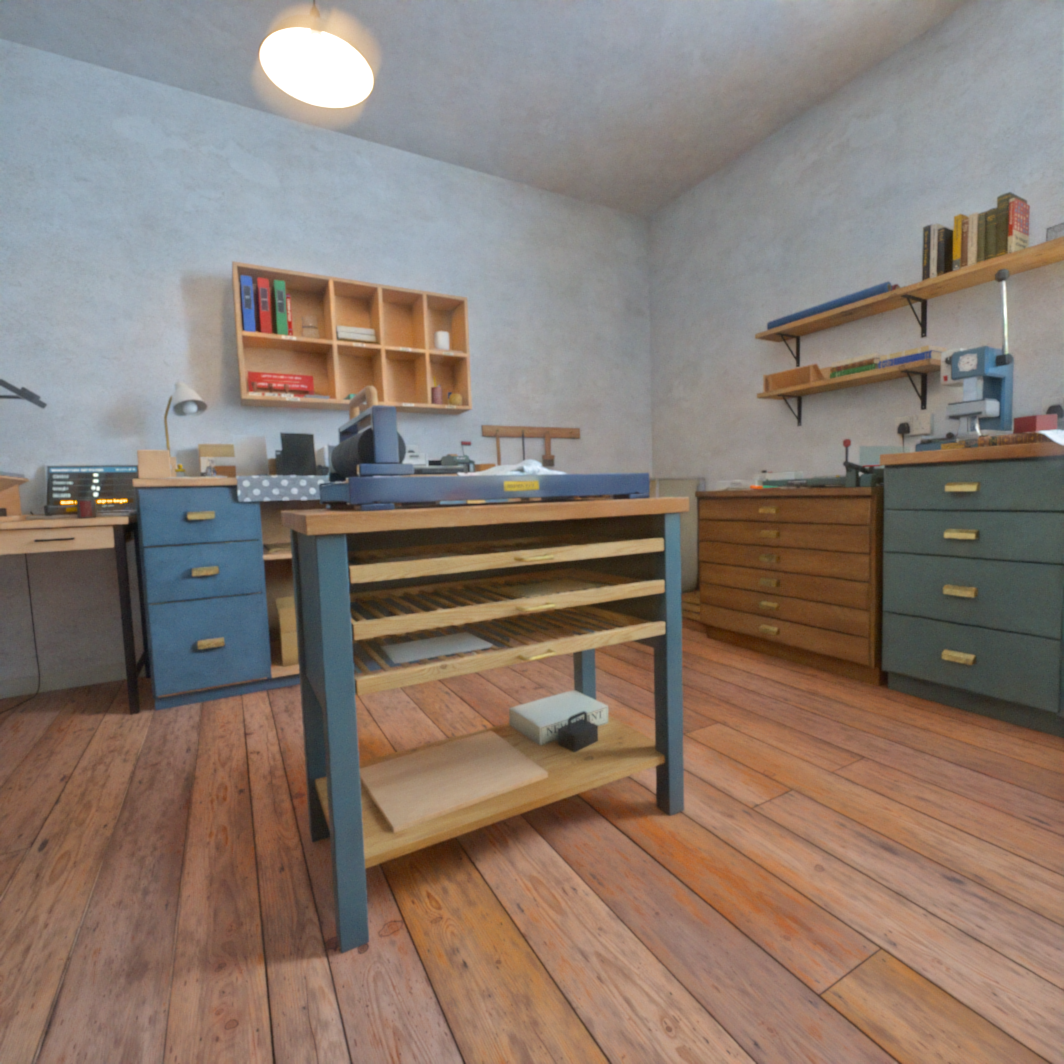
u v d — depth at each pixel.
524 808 1.173
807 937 0.988
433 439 3.272
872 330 2.675
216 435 2.730
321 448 2.774
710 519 2.829
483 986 0.911
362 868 0.995
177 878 1.198
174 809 1.469
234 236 2.728
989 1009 0.845
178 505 2.133
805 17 2.312
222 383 2.732
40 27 2.243
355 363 3.028
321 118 2.826
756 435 3.290
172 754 1.791
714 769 1.583
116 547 2.094
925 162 2.436
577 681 1.690
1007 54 2.169
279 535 2.871
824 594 2.293
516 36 2.358
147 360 2.581
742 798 1.432
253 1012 0.879
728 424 3.465
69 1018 0.880
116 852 1.296
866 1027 0.823
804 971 0.920
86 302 2.463
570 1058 0.792
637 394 4.004
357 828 0.987
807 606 2.364
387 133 2.959
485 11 2.232
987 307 2.275
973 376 2.037
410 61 2.475
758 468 3.292
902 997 0.869
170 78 2.531
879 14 2.311
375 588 1.374
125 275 2.526
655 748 1.391
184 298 2.640
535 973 0.932
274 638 2.883
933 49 2.383
